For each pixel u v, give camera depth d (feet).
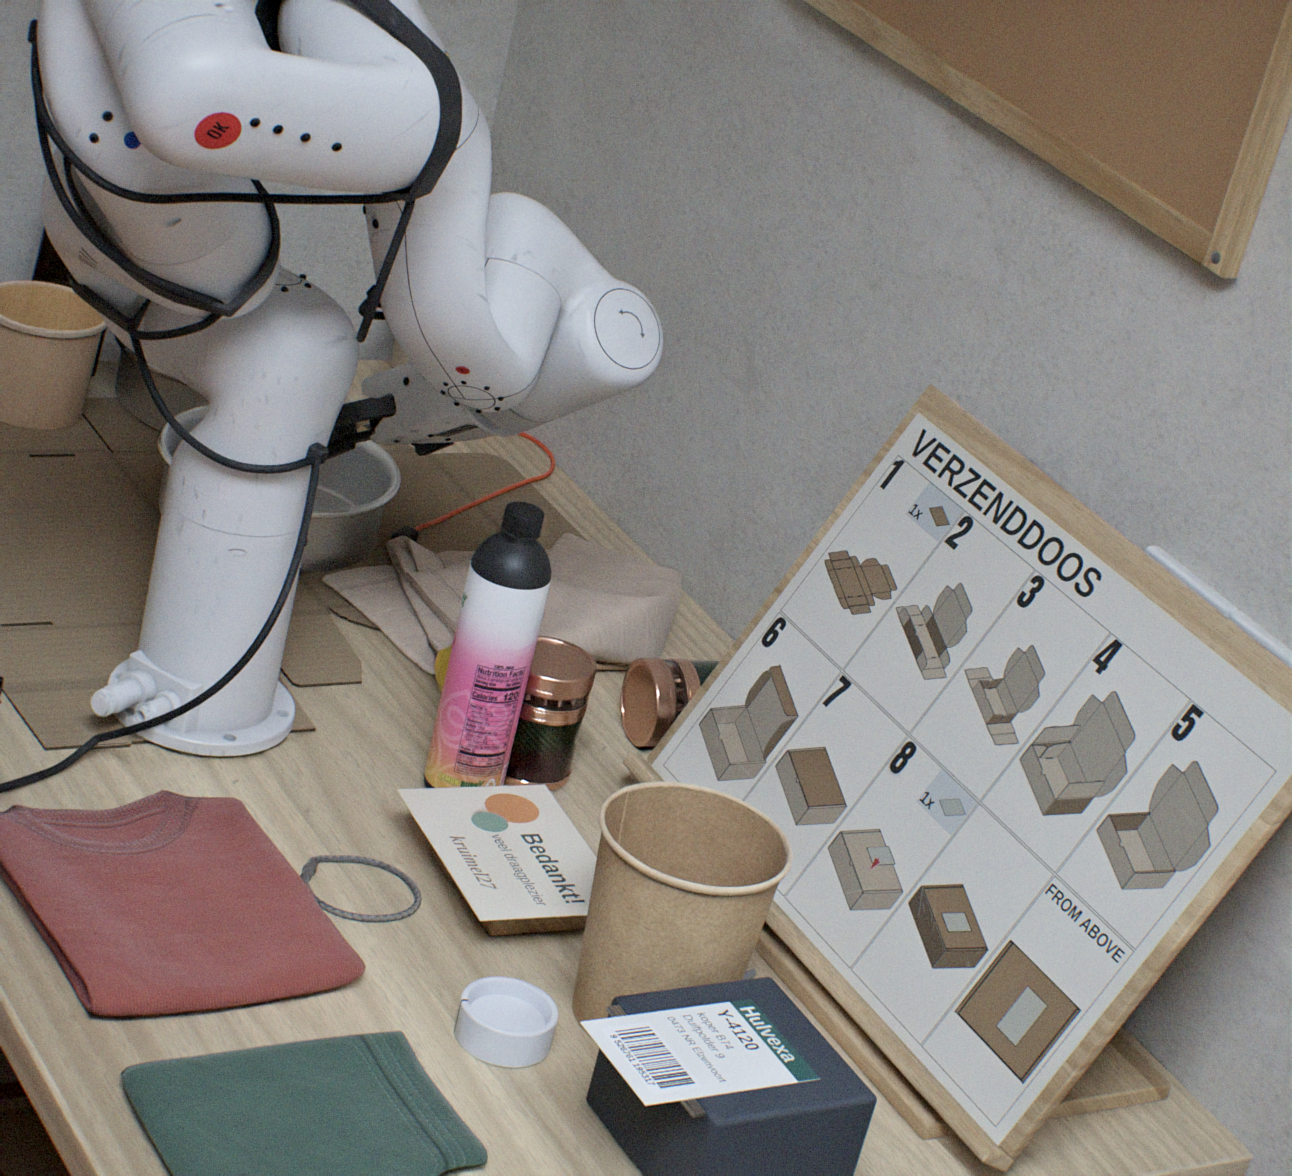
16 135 8.006
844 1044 6.171
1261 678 5.883
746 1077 5.574
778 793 6.592
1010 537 6.440
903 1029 6.121
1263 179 6.043
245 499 6.406
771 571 7.591
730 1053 5.631
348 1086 5.628
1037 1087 5.855
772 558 7.585
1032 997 5.944
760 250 7.580
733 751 6.728
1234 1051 6.235
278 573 6.536
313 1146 5.443
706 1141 5.459
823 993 6.279
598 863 5.933
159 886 6.064
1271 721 5.828
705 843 6.139
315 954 5.942
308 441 6.400
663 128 7.937
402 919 6.241
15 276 8.202
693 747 6.814
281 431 6.337
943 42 6.874
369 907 6.253
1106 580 6.225
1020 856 6.096
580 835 6.498
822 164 7.343
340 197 5.769
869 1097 5.615
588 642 7.278
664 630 7.460
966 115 6.866
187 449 6.425
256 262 6.067
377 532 7.665
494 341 6.242
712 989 5.813
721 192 7.718
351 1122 5.528
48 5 5.676
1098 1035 5.812
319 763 6.719
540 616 6.530
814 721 6.604
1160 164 6.277
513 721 6.624
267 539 6.469
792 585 6.807
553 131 8.413
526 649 6.536
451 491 8.105
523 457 8.432
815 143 7.364
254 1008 5.851
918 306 7.042
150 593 6.613
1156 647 6.076
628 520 8.155
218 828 6.303
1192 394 6.270
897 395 7.123
